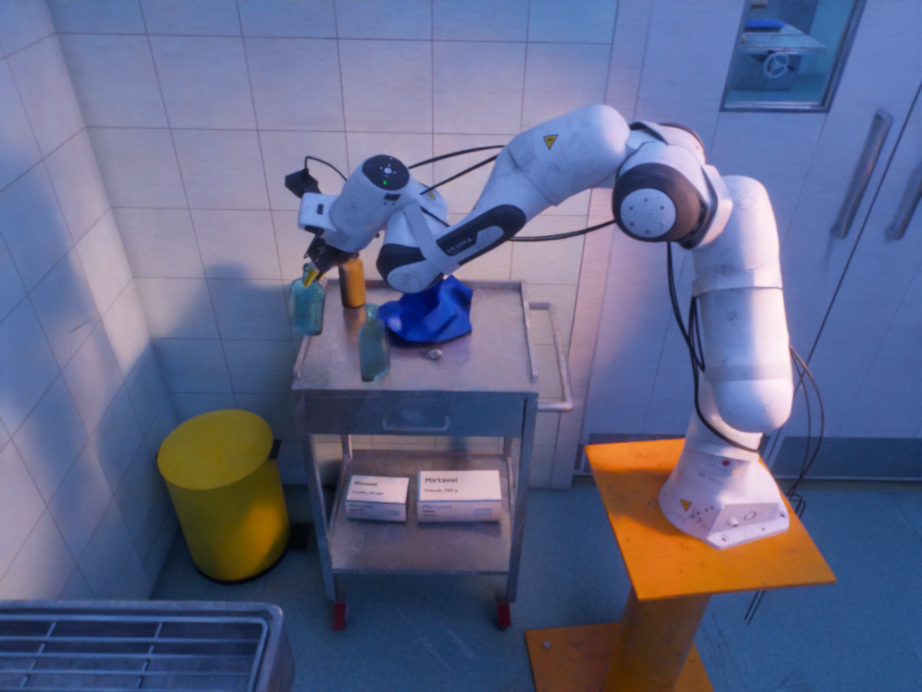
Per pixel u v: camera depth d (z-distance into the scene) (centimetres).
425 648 181.2
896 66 150.8
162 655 88.3
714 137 160.4
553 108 151.8
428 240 100.8
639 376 203.9
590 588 196.5
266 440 183.9
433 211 107.6
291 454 217.5
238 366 196.1
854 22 145.4
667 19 145.2
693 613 131.4
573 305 183.1
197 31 142.6
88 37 143.4
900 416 213.1
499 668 177.1
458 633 184.7
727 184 88.1
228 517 179.0
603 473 129.7
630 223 85.8
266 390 201.5
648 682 147.0
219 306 183.8
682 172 84.7
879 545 210.3
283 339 190.3
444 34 142.7
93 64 146.6
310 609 189.7
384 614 188.9
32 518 137.7
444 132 155.1
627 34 142.2
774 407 92.9
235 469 174.7
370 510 180.9
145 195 164.7
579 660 177.9
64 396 148.2
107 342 166.1
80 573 155.8
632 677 148.8
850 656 181.4
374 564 172.9
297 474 223.0
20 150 132.1
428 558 174.6
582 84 148.7
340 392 136.8
